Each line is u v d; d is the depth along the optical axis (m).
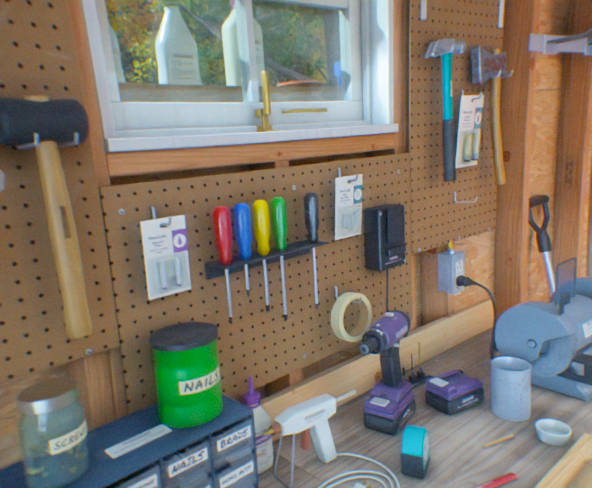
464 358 1.491
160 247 0.880
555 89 2.051
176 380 0.840
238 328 1.043
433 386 1.230
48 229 0.797
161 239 0.879
